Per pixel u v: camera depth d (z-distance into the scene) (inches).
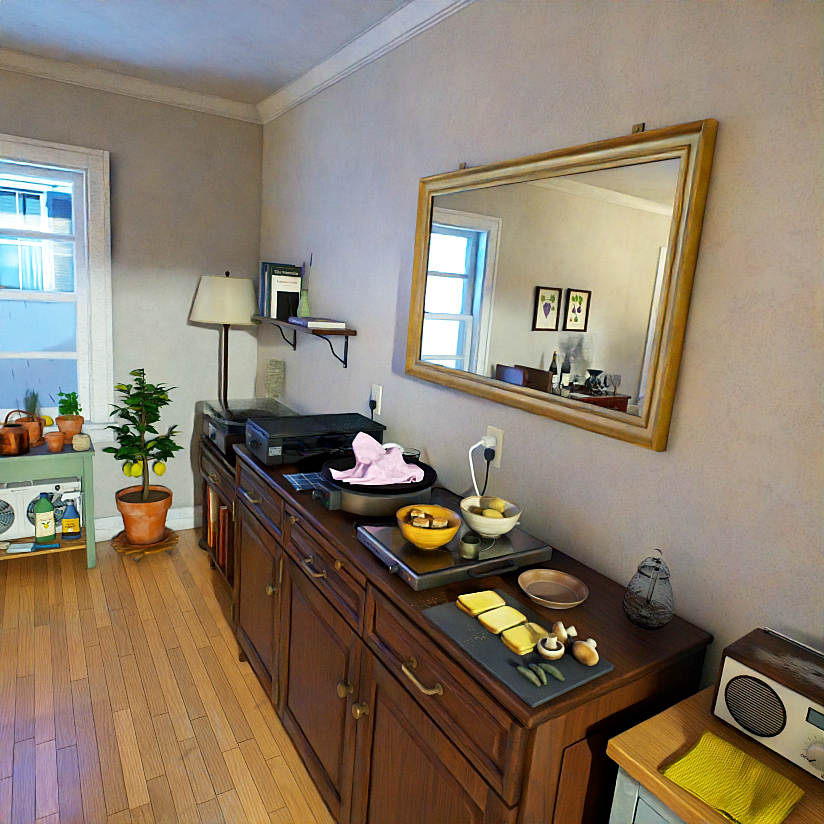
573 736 37.94
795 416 40.70
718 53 44.15
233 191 129.95
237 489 85.82
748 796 32.56
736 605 44.72
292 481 71.52
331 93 100.75
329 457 80.52
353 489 60.73
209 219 128.48
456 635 41.84
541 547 54.32
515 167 61.75
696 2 45.42
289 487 69.88
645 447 49.34
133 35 92.69
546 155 57.46
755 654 37.51
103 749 73.22
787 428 41.17
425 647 44.42
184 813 65.41
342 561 56.34
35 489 115.83
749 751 36.28
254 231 134.17
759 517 43.03
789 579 41.41
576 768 38.65
